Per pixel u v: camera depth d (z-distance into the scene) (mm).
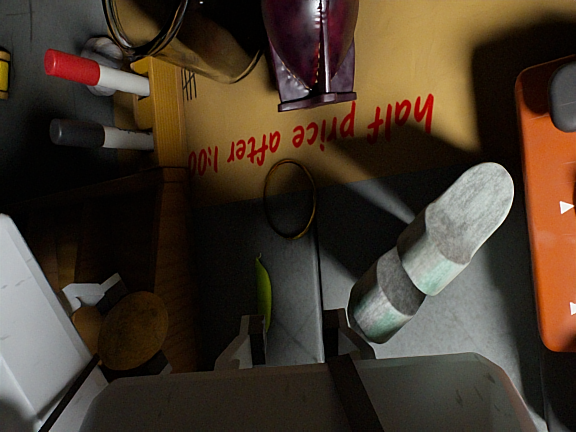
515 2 276
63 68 333
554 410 255
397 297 195
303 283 377
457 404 159
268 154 391
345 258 353
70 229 561
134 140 395
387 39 324
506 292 287
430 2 305
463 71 295
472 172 217
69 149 574
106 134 366
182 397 172
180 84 444
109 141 370
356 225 346
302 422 158
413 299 211
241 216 413
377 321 187
